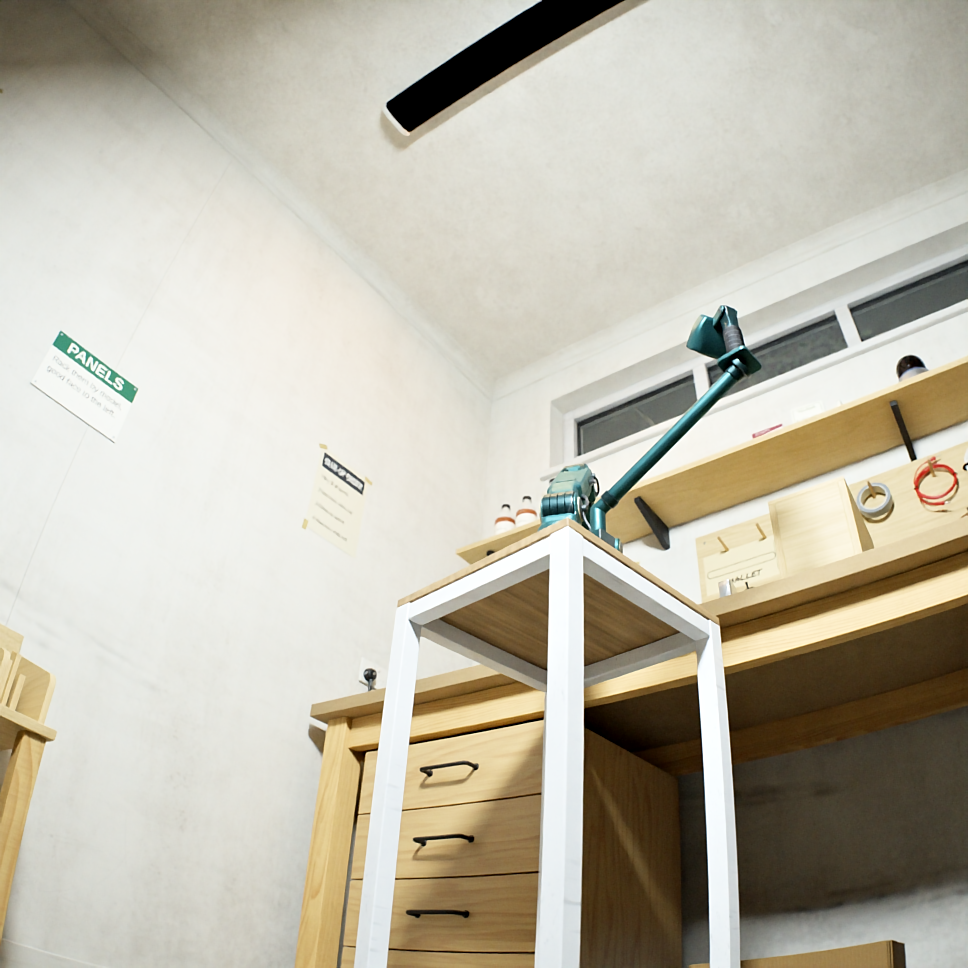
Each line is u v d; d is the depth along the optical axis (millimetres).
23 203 1698
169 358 1988
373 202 2676
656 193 2580
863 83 2143
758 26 2048
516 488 2996
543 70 2245
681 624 1233
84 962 1211
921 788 1550
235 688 1820
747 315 2731
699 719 1793
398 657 1229
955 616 1361
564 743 894
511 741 1581
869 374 2257
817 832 1652
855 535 1407
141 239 2019
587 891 1391
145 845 1456
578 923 777
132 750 1524
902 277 2472
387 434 2695
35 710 1124
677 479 2248
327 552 2259
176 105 2297
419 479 2762
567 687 938
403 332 2998
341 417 2519
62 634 1485
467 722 1667
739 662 1354
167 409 1931
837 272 2553
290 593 2084
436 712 1738
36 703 1135
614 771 1632
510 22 2070
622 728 1853
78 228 1836
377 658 2276
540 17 2032
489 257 2851
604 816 1536
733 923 980
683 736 1891
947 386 1864
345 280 2791
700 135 2382
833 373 2349
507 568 1139
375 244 2825
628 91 2281
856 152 2351
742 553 2202
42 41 1854
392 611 2406
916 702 1592
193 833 1565
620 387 3072
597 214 2670
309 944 1545
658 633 1329
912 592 1209
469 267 2892
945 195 2388
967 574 1157
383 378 2786
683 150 2434
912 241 2401
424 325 3108
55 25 1910
